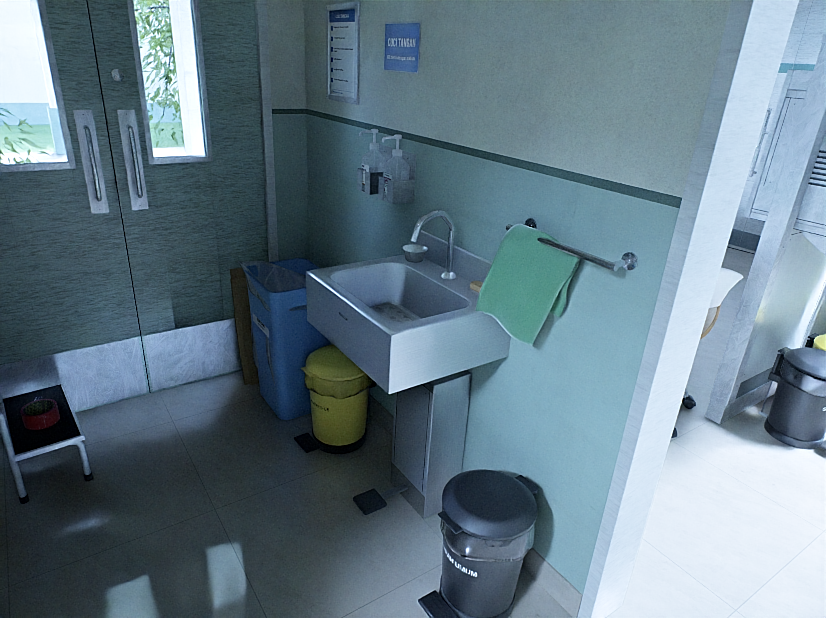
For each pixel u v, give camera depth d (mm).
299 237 2707
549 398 1570
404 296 1875
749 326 2403
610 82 1228
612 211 1285
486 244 1667
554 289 1403
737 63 1008
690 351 1327
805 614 1702
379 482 2135
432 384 1761
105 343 2392
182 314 2534
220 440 2316
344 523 1941
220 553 1801
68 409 2123
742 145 1119
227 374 2784
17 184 2018
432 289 1750
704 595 1746
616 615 1667
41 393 2212
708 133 1072
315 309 1754
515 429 1718
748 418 2655
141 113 2154
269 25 2284
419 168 1873
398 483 2081
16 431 1990
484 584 1529
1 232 2044
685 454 2382
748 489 2201
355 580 1733
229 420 2443
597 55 1242
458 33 1595
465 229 1734
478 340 1576
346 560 1800
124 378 2492
